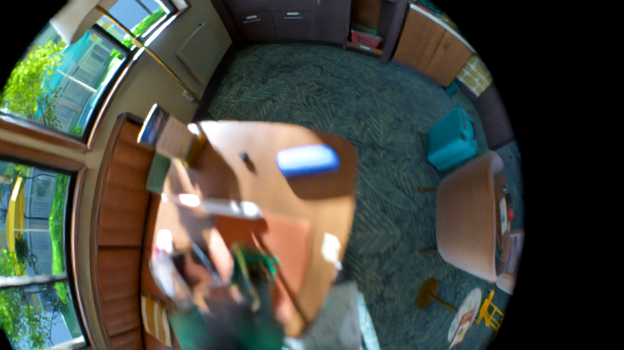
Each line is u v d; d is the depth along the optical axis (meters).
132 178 0.769
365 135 0.970
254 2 0.683
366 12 0.496
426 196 0.770
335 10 0.549
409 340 0.641
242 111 1.299
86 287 0.608
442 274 0.631
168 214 0.514
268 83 1.249
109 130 0.639
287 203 0.399
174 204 0.509
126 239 0.802
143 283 0.930
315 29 0.882
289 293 0.377
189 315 0.135
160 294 0.877
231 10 0.807
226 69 1.427
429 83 0.658
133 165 0.765
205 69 1.079
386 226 0.888
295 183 0.397
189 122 1.281
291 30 0.989
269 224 0.408
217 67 1.294
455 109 0.306
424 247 0.749
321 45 1.103
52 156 0.337
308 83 1.132
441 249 0.500
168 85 0.906
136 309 0.883
